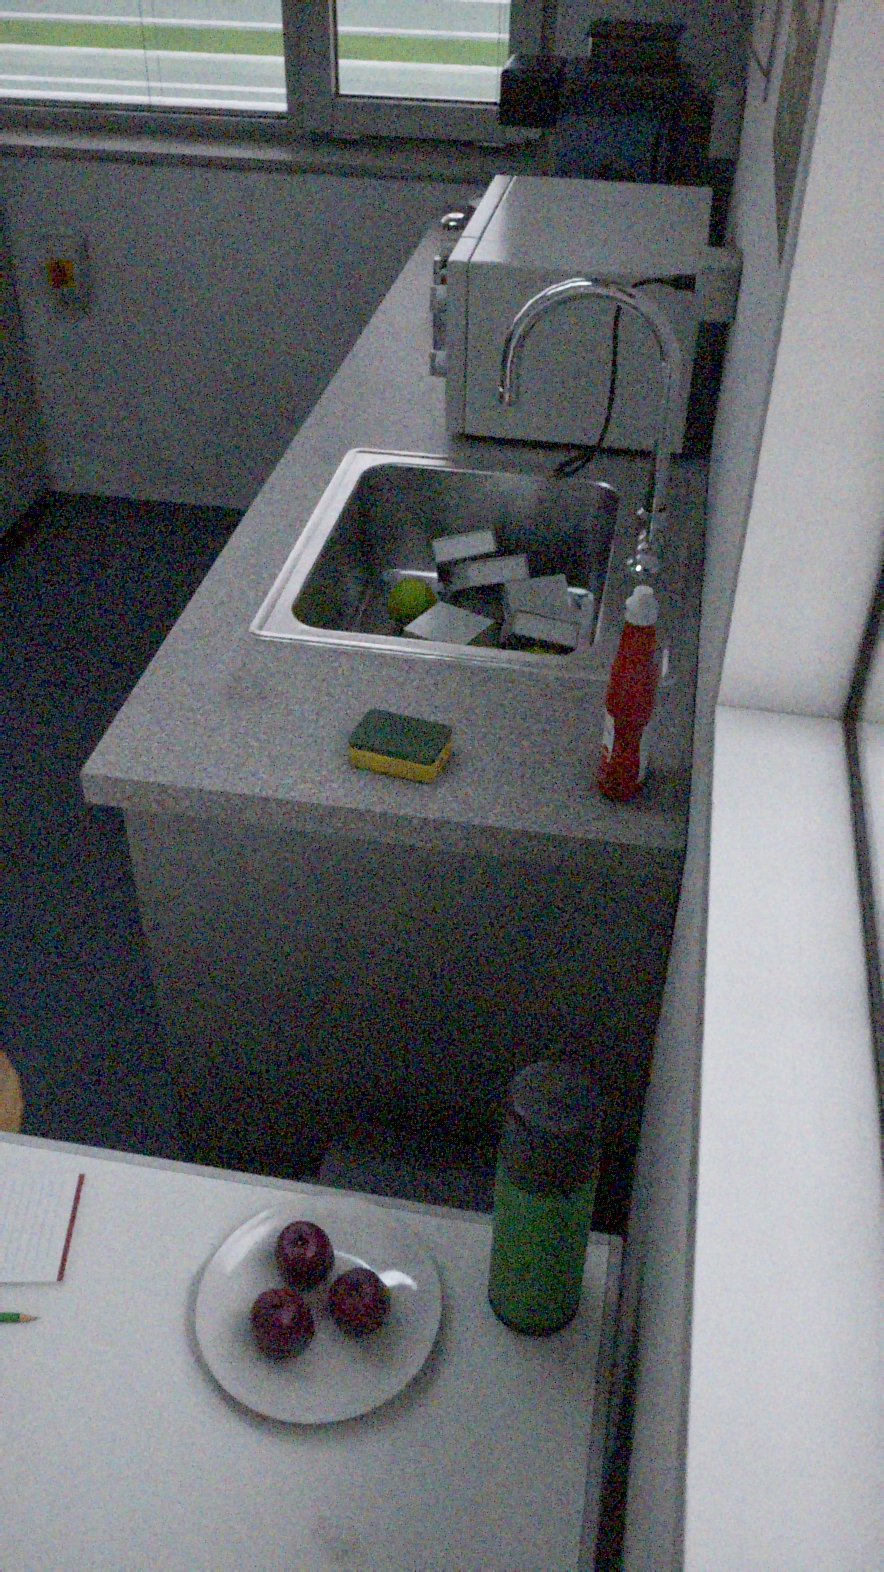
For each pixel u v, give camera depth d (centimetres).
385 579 201.4
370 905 141.1
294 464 194.1
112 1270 111.7
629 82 254.3
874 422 88.4
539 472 192.3
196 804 136.7
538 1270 101.1
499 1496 97.8
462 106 306.3
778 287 99.9
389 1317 108.0
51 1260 111.7
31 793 277.3
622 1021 145.0
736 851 90.8
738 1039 77.8
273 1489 98.0
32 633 325.6
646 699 126.6
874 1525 56.7
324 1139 168.6
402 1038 153.6
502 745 141.4
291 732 142.8
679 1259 81.2
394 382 218.5
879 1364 62.4
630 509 183.6
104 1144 209.4
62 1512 96.5
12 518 349.0
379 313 243.9
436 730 138.0
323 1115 165.5
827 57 76.0
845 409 88.2
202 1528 95.8
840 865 89.8
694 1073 80.2
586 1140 92.6
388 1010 151.0
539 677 151.6
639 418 193.0
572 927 137.6
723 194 293.7
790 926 85.2
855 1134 72.6
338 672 151.9
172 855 142.0
